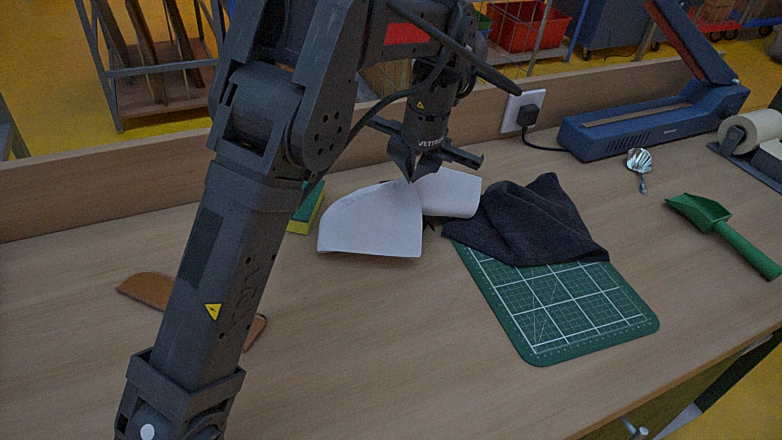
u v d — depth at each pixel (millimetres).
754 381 1630
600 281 694
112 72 2231
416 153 628
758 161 950
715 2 3882
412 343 596
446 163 888
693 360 607
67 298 603
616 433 785
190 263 341
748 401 1570
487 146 942
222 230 331
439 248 723
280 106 307
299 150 310
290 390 537
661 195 868
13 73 2818
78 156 630
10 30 3265
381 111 797
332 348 582
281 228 356
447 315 632
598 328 631
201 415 364
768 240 797
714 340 633
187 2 3875
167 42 3048
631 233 783
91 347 555
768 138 946
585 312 650
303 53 301
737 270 737
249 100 316
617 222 801
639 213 824
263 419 510
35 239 672
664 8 776
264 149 330
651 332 632
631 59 3708
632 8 3394
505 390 558
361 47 350
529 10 3597
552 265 711
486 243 729
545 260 707
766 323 661
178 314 347
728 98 997
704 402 1368
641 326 639
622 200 847
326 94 306
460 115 879
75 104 2609
